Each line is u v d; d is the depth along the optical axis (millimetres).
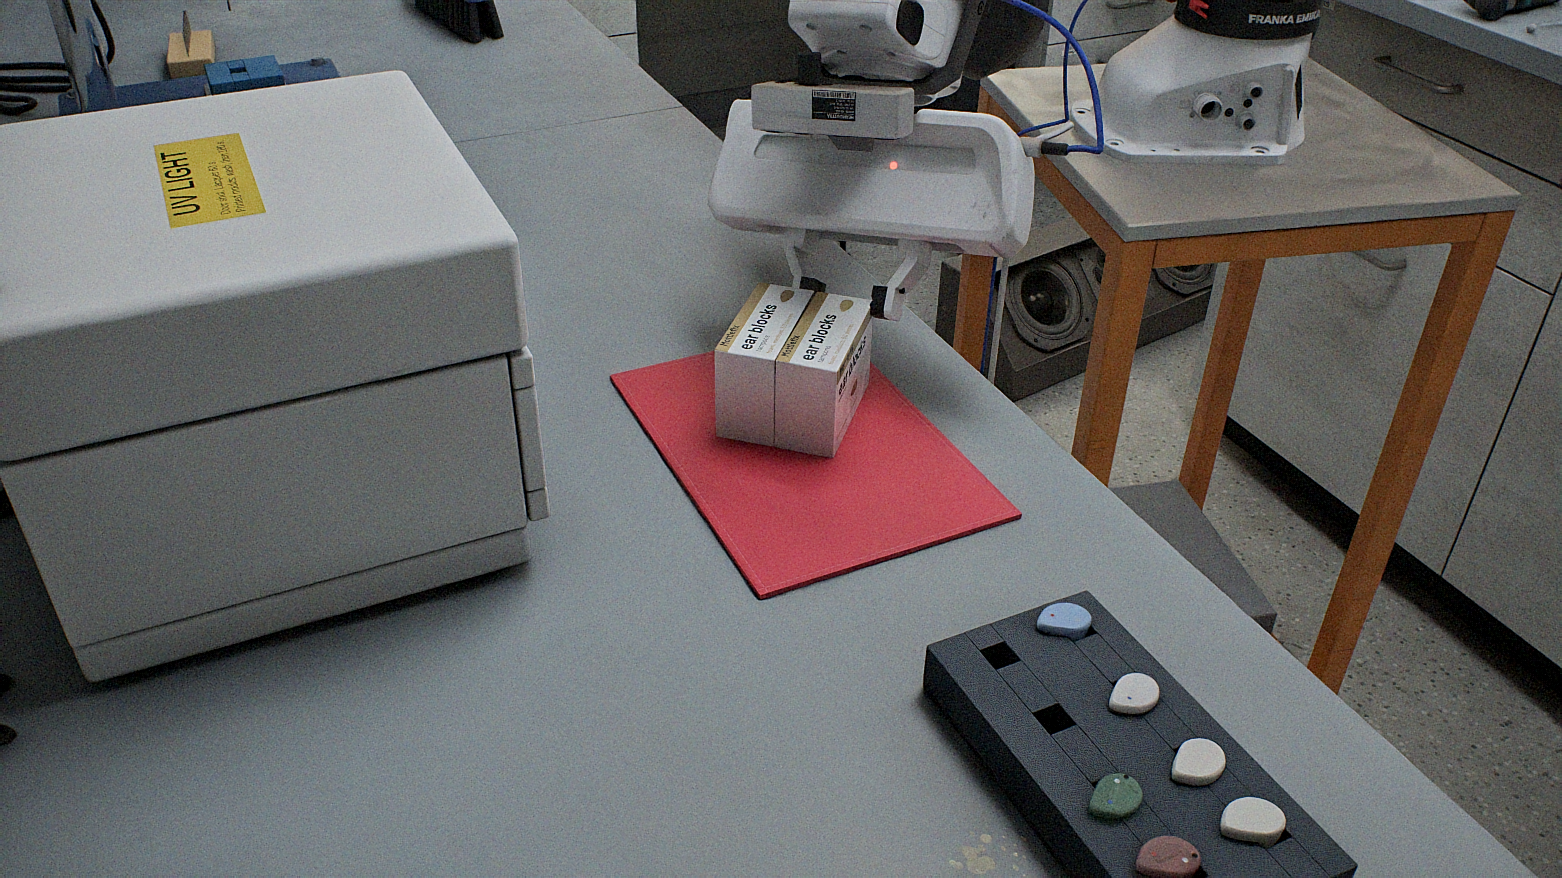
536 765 565
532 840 533
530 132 1145
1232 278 1596
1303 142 1240
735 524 697
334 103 683
